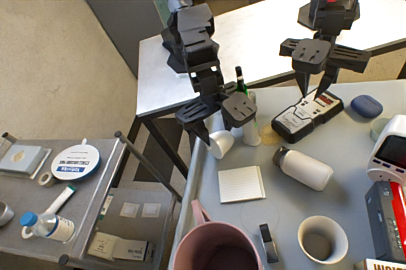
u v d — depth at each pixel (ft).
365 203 1.389
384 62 6.159
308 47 1.205
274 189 1.569
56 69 4.446
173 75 3.005
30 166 2.931
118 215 4.349
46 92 4.248
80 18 5.001
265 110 1.958
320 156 1.619
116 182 6.021
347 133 1.665
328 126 1.732
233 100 1.306
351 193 1.439
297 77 1.562
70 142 3.162
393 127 1.098
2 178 3.094
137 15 5.220
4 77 3.600
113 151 2.713
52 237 2.186
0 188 2.998
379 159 1.269
